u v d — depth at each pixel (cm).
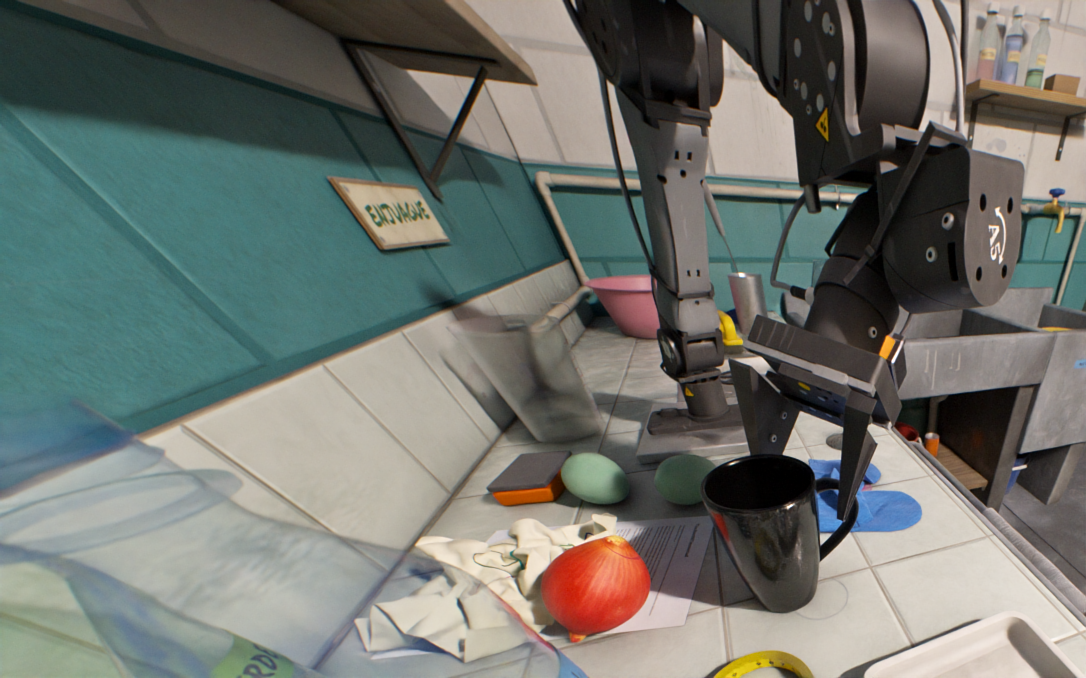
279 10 40.5
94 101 25.2
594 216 107.4
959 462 184.6
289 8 40.5
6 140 21.3
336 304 37.9
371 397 37.7
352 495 33.5
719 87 31.2
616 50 26.4
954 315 162.1
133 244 25.2
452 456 46.1
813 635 31.1
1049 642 28.7
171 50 30.2
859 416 22.7
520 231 85.4
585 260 112.5
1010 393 143.7
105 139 25.2
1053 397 143.8
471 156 72.7
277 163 36.0
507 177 86.4
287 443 29.7
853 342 23.7
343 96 46.0
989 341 117.6
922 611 33.4
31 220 21.4
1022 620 30.4
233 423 26.9
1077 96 120.1
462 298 58.3
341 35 46.6
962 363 119.1
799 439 58.7
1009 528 48.6
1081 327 159.7
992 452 163.5
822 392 23.1
